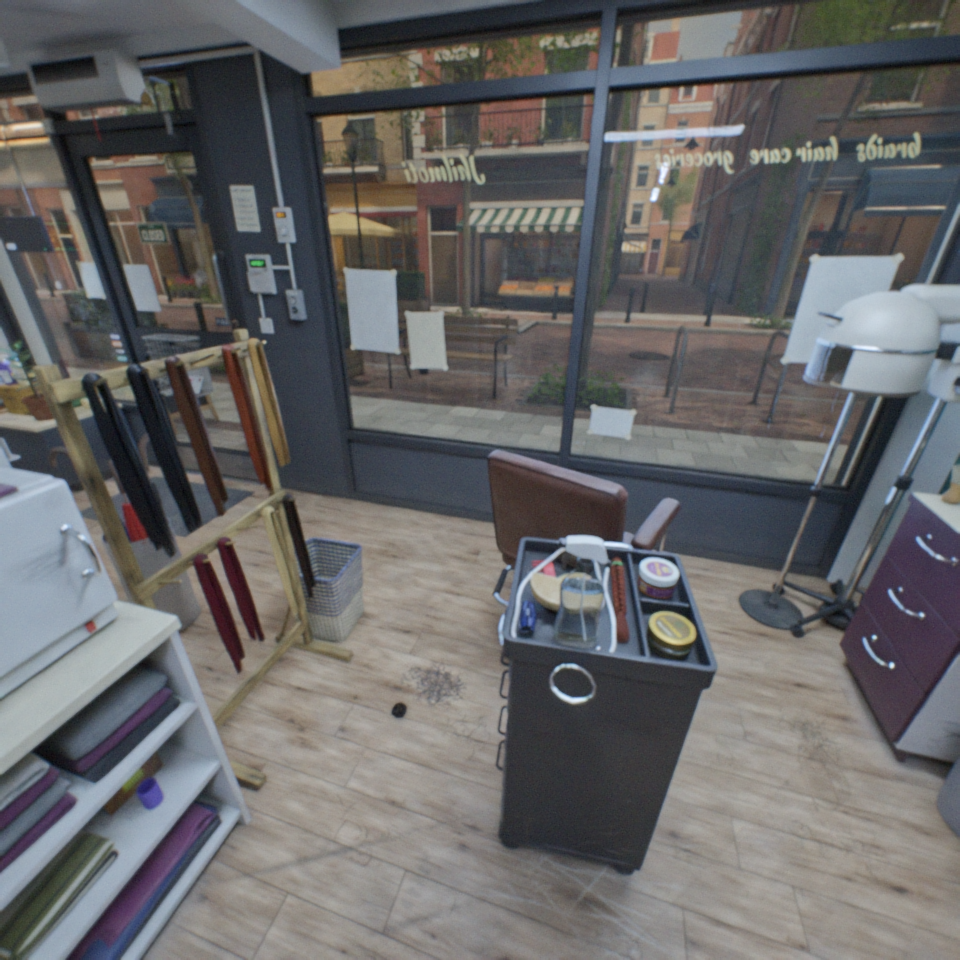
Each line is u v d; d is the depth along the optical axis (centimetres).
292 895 117.7
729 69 165.1
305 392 282.1
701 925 112.9
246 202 240.5
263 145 225.4
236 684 175.2
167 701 104.2
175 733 119.0
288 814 134.6
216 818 124.0
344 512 293.2
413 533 271.6
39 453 298.9
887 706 150.0
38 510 76.9
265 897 117.2
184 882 113.6
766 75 165.4
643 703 90.5
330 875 121.4
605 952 108.4
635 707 91.4
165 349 303.0
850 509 217.6
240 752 151.2
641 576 106.1
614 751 98.5
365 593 223.0
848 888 119.8
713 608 215.4
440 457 275.4
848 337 152.6
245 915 113.9
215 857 124.9
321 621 190.2
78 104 231.2
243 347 131.6
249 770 142.7
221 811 128.1
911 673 142.2
